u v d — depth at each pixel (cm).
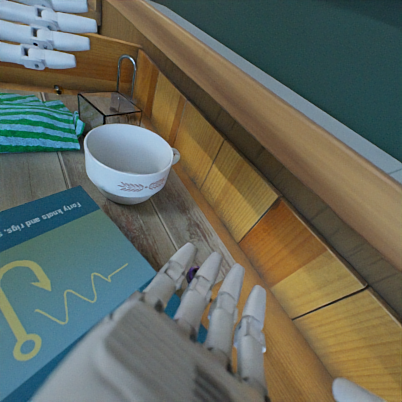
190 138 40.6
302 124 12.7
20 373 13.6
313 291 25.6
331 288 23.8
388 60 16.6
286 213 26.7
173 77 44.0
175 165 44.0
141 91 54.5
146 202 34.2
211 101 36.1
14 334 14.7
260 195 29.5
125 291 18.9
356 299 21.9
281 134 13.9
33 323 15.4
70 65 19.4
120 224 29.9
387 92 16.9
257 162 30.6
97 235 21.6
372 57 17.3
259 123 15.1
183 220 34.2
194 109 38.0
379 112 17.5
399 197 9.7
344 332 23.4
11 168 30.3
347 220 11.6
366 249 21.5
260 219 30.3
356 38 17.9
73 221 21.8
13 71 43.8
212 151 36.1
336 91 19.7
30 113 33.7
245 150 32.0
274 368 24.1
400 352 19.6
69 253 19.5
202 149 38.2
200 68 19.1
